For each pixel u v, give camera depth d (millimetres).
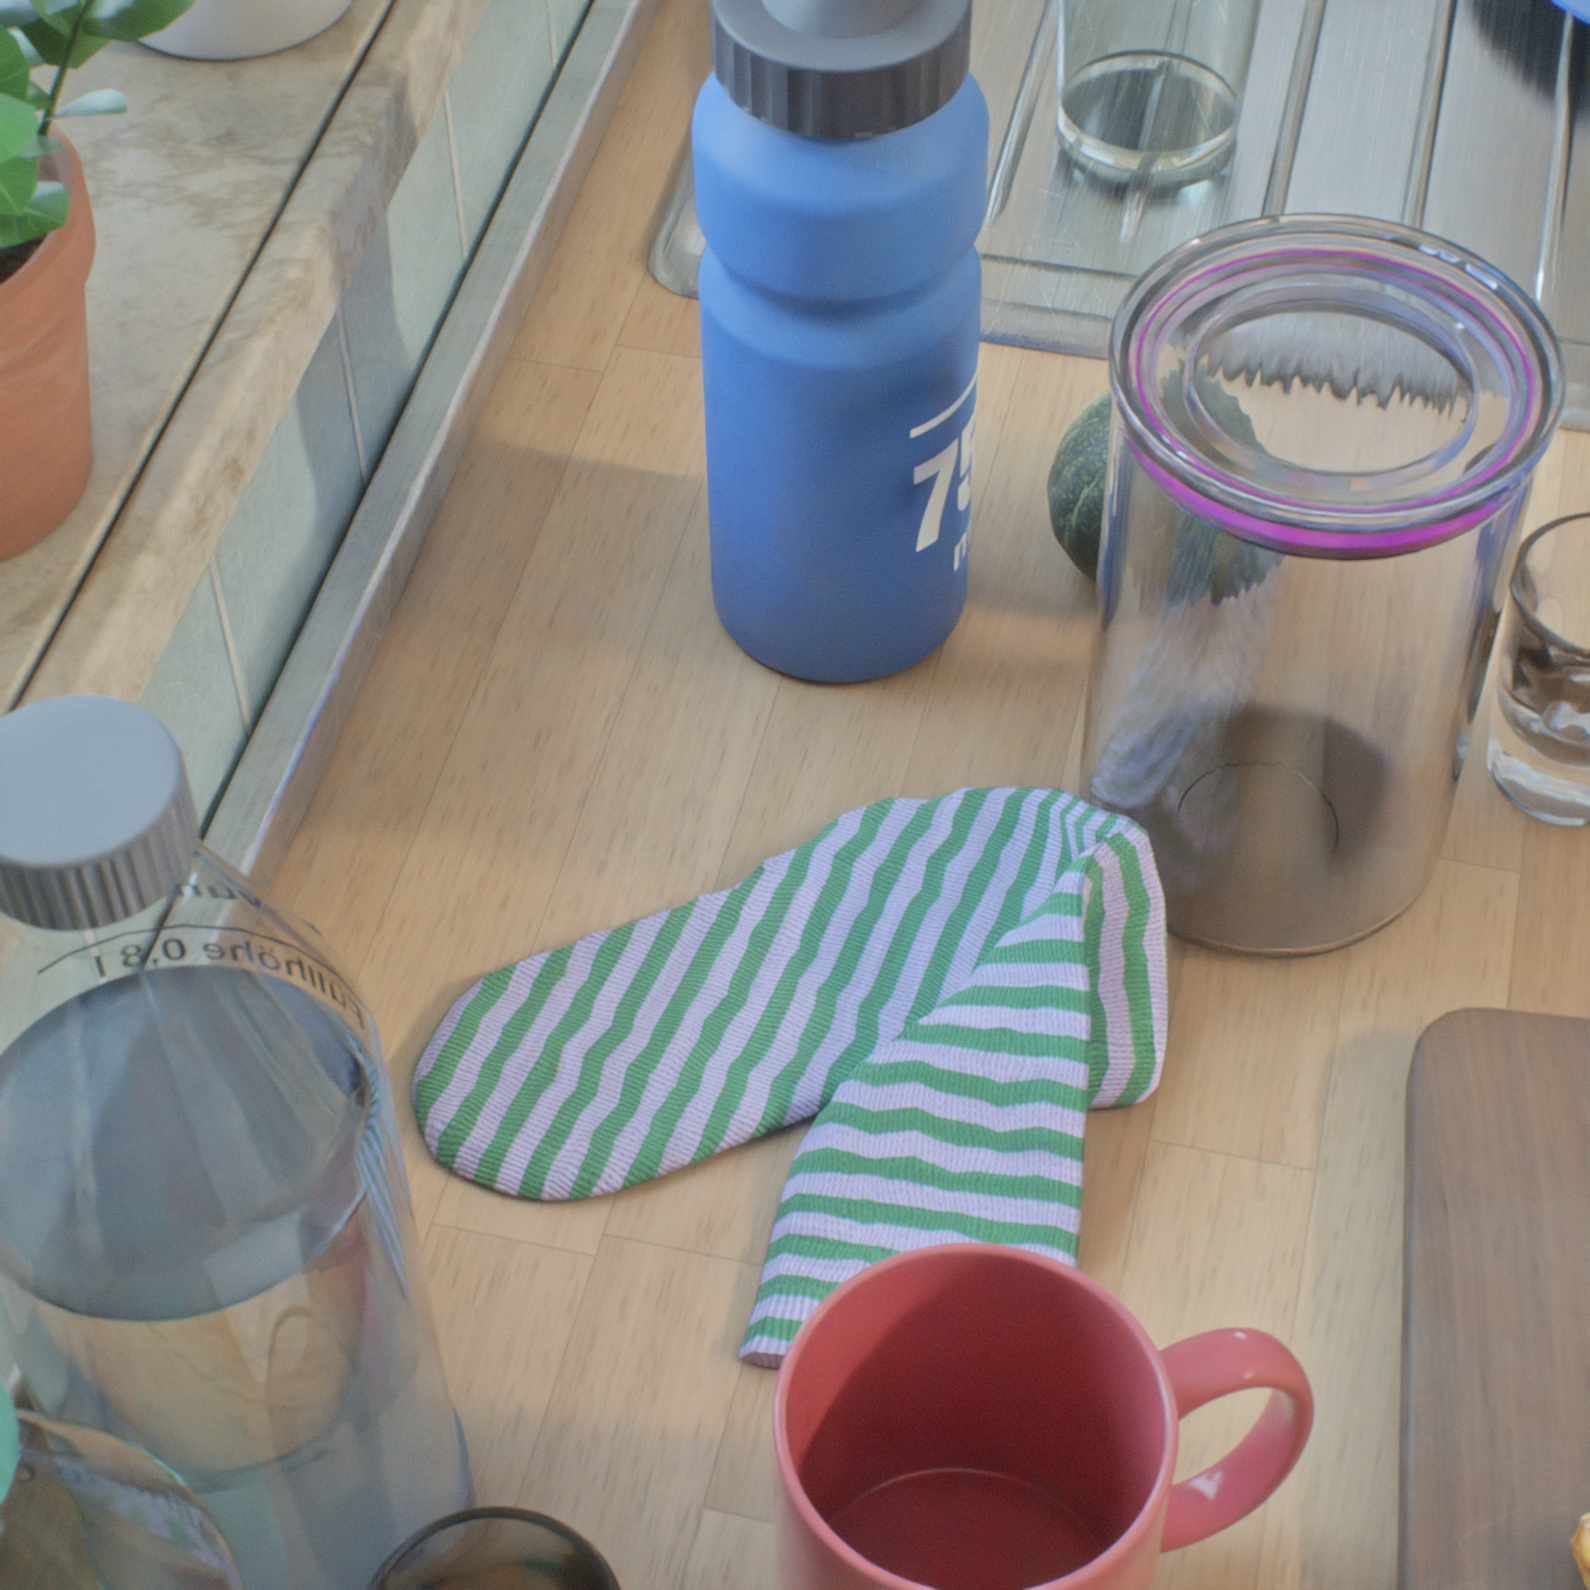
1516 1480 680
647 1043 770
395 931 804
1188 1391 620
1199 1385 620
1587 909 805
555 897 811
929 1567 681
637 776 838
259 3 804
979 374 943
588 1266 737
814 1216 737
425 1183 753
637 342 954
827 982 783
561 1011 778
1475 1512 675
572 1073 765
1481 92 1038
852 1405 659
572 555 894
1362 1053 775
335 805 833
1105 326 950
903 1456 690
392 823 828
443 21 841
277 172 789
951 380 787
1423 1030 762
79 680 675
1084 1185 751
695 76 1043
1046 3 1071
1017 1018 744
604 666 865
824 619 836
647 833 825
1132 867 759
